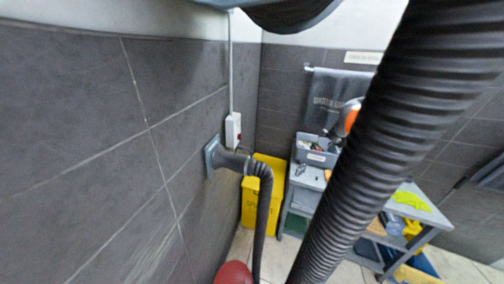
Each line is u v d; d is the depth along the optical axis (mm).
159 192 506
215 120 806
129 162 390
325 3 397
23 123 237
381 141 173
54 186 275
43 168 261
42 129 252
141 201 445
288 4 276
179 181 598
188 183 661
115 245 396
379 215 1436
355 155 202
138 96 383
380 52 1229
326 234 274
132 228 433
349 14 1193
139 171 421
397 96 154
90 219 333
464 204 1547
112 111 334
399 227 1303
